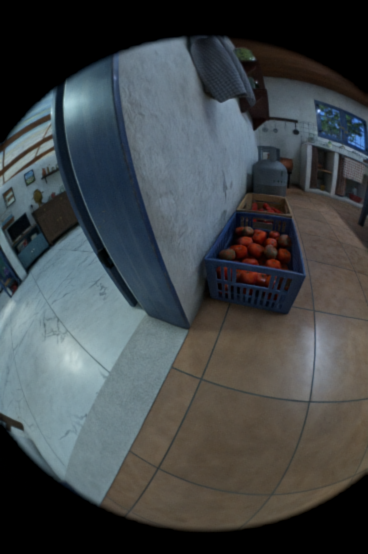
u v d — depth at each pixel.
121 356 0.441
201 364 0.414
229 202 0.682
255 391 0.336
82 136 0.115
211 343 0.459
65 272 0.947
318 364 0.344
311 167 1.535
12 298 0.916
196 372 0.398
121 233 0.272
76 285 0.780
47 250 1.797
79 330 0.529
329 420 0.207
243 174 0.911
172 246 0.326
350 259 0.646
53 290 0.796
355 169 1.060
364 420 0.137
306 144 1.309
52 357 0.416
